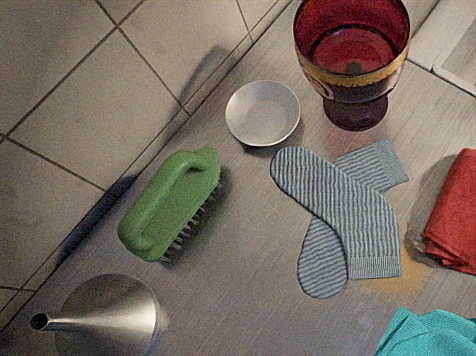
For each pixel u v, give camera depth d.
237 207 0.519
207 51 0.521
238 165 0.536
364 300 0.487
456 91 0.570
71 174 0.442
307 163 0.533
